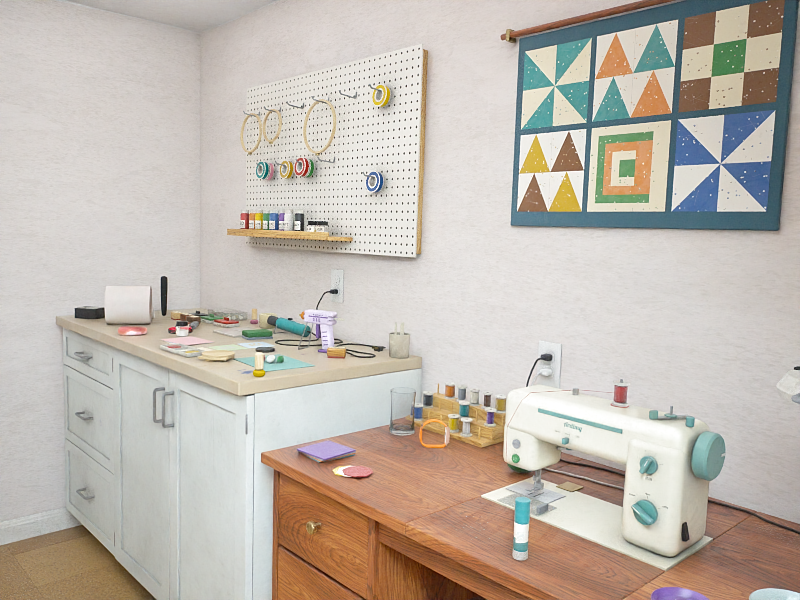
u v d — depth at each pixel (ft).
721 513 4.460
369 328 7.488
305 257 8.322
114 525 7.887
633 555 3.812
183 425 6.457
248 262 9.318
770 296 4.466
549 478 5.004
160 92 9.722
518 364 6.007
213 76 9.801
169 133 9.866
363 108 7.207
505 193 6.028
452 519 4.230
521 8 5.813
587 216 5.383
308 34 8.071
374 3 7.187
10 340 8.730
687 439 3.715
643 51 4.981
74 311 9.221
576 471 5.172
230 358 6.388
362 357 6.658
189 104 10.026
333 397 6.108
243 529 5.652
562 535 4.054
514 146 5.876
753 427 4.581
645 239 5.085
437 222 6.656
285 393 5.756
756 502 4.588
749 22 4.441
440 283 6.663
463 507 4.421
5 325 8.675
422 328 6.876
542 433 4.343
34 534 9.108
